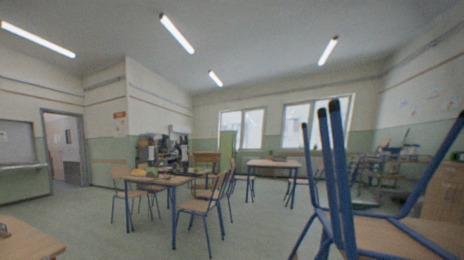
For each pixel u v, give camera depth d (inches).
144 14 102.69
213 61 161.89
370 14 107.38
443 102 102.83
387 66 159.73
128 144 162.32
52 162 248.96
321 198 137.71
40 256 30.35
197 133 278.34
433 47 113.18
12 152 145.57
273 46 139.68
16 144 147.40
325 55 150.71
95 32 117.42
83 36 121.26
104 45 132.44
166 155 192.20
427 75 115.72
